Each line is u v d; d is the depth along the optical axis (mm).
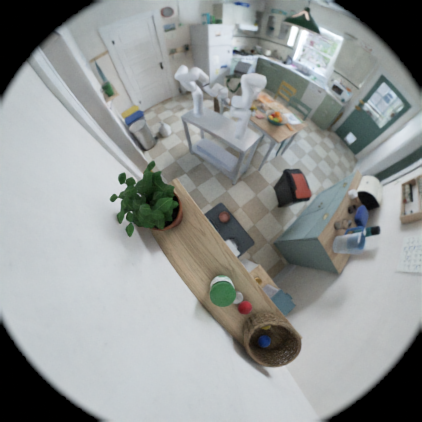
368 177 798
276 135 1165
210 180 1851
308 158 1972
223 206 1746
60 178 122
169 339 136
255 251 1593
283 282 1267
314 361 273
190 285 359
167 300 221
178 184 444
